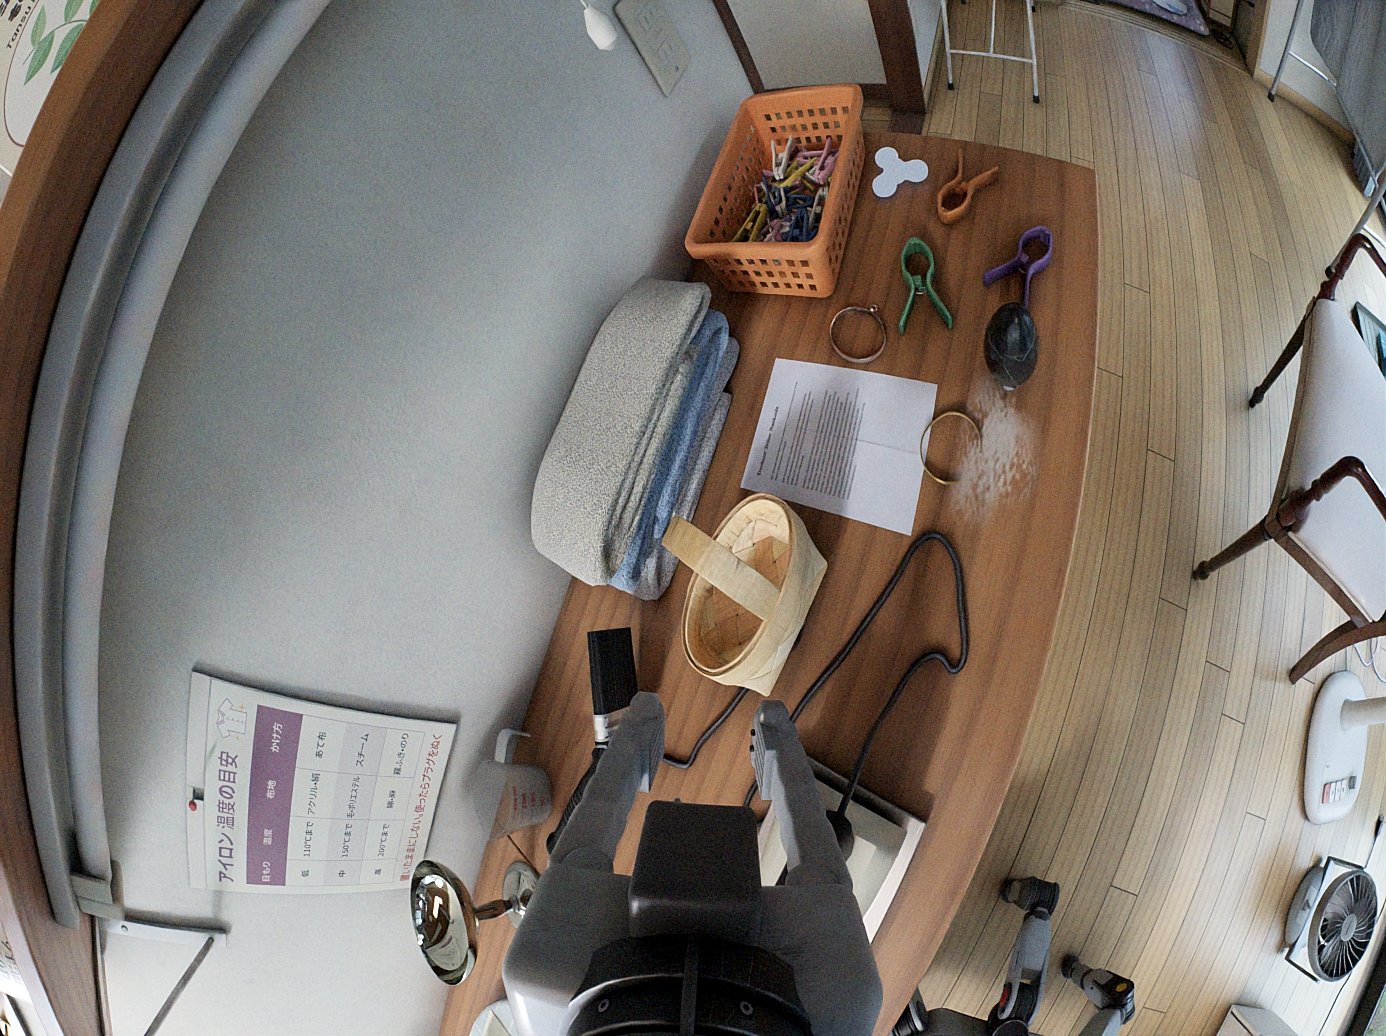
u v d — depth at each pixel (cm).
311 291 25.7
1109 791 70.4
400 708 39.9
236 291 20.5
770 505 40.7
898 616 38.0
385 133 26.4
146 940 12.6
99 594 9.6
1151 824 62.2
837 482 43.6
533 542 45.6
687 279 60.2
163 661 18.9
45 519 5.6
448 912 40.6
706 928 9.1
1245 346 67.0
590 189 44.4
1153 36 89.8
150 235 9.2
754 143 55.5
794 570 35.9
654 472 42.5
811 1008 8.2
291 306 24.6
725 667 36.4
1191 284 79.1
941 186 45.6
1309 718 39.4
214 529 22.4
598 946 9.6
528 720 54.3
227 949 21.4
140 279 9.3
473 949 34.5
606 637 43.3
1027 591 33.0
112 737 13.8
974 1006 70.2
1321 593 43.2
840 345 47.0
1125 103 96.3
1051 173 38.9
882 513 40.9
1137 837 63.3
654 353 41.8
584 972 8.8
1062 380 34.9
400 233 30.4
